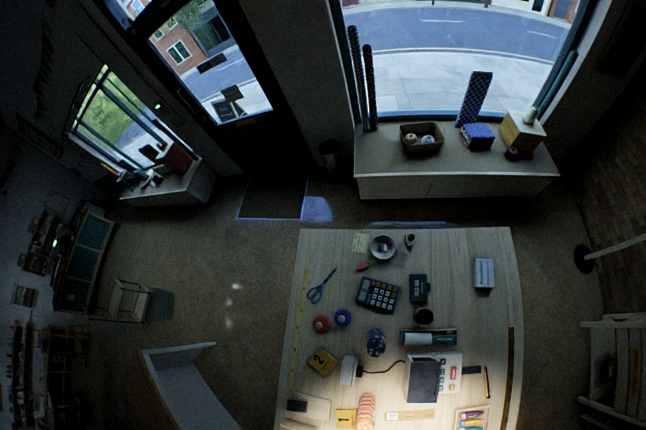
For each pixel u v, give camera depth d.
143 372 0.738
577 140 1.035
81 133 1.912
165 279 2.158
